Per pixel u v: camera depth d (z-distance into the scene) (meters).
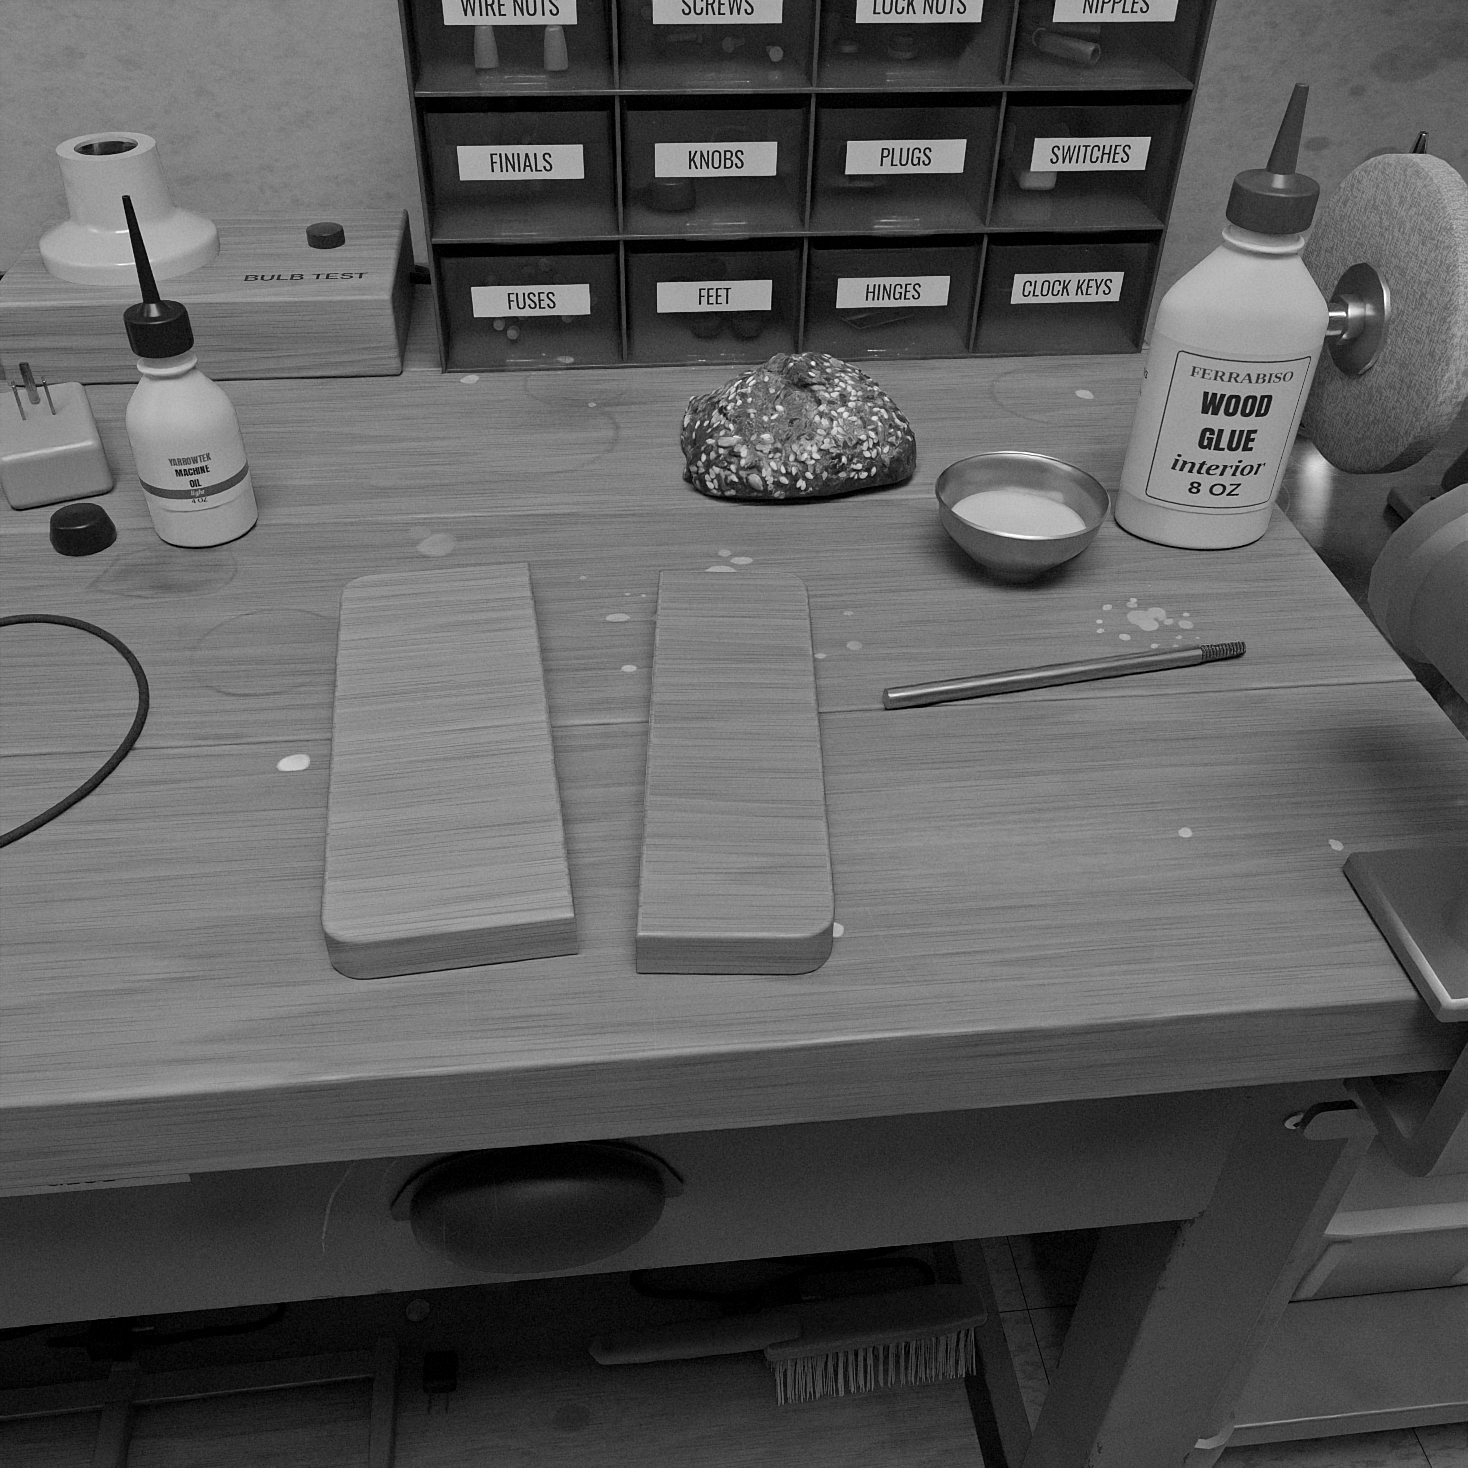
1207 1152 0.537
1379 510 0.857
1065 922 0.450
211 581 0.591
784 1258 1.093
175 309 0.565
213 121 0.817
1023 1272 1.331
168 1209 0.487
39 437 0.627
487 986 0.425
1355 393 0.700
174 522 0.601
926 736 0.521
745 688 0.512
